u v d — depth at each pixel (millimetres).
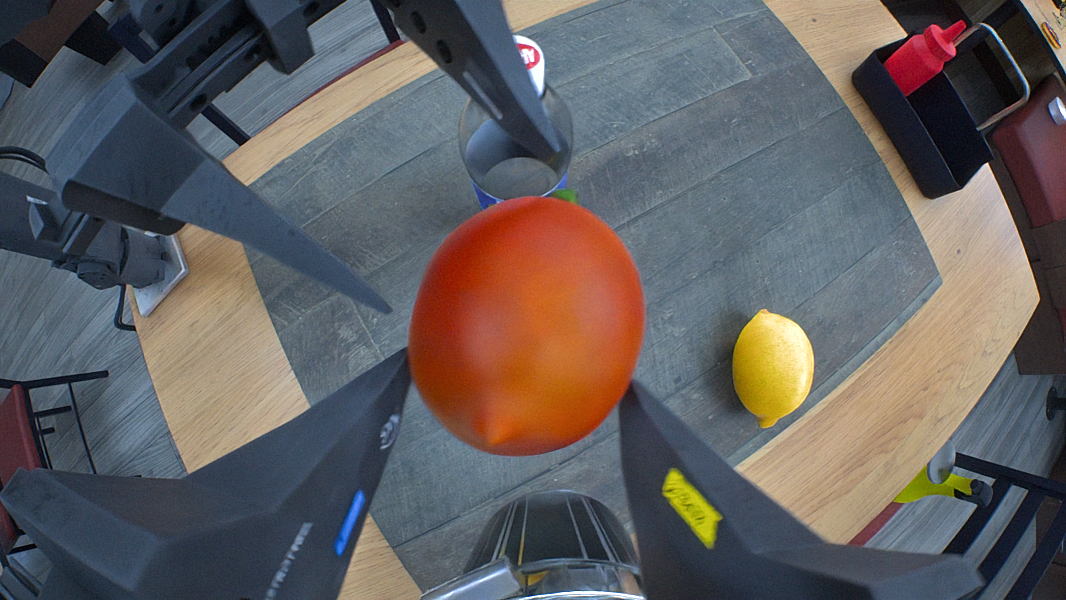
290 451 56
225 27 79
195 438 370
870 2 435
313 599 57
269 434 58
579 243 83
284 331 381
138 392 1104
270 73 1212
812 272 390
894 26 431
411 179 396
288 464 54
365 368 379
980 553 1054
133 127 56
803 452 374
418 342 82
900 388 380
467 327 74
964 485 404
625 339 83
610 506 369
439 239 390
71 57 1266
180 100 77
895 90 353
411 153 398
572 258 80
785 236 394
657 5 419
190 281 386
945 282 393
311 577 56
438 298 79
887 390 380
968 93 1255
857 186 401
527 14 417
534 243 80
